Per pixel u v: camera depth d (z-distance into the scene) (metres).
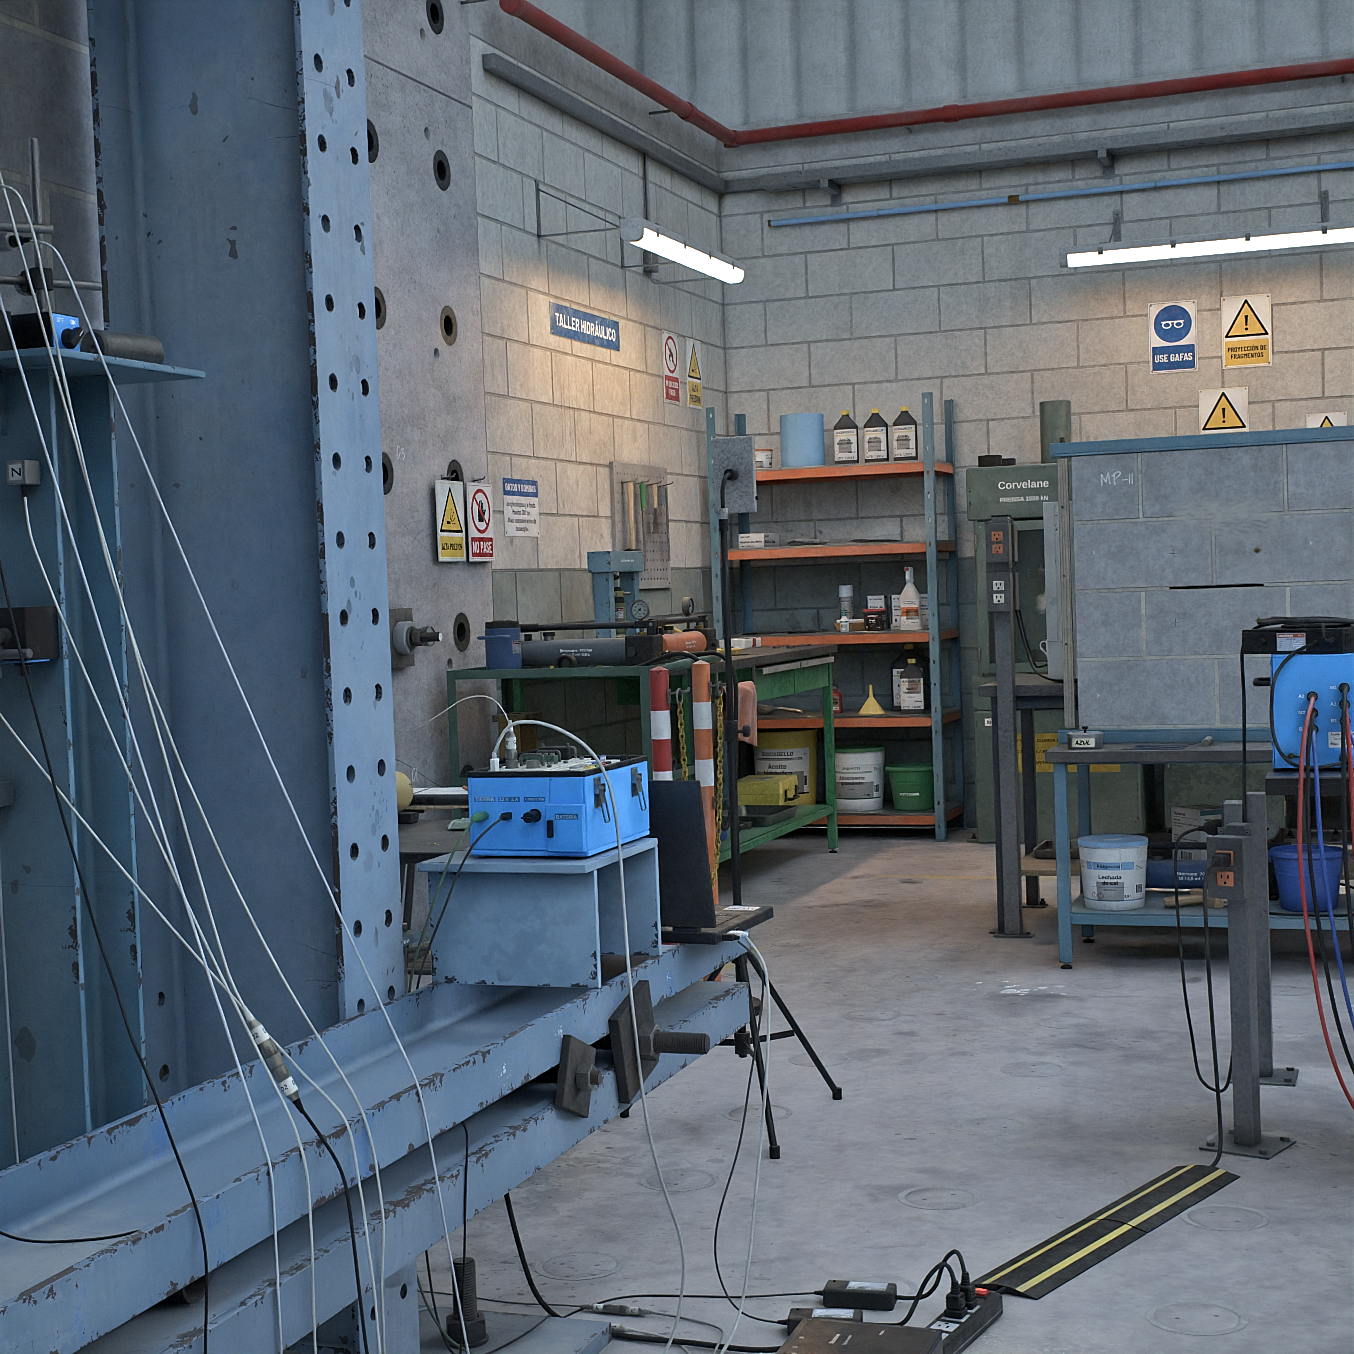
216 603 2.741
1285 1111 4.244
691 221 9.030
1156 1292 3.214
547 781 2.781
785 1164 3.988
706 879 3.035
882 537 9.229
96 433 2.287
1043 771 8.520
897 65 9.187
